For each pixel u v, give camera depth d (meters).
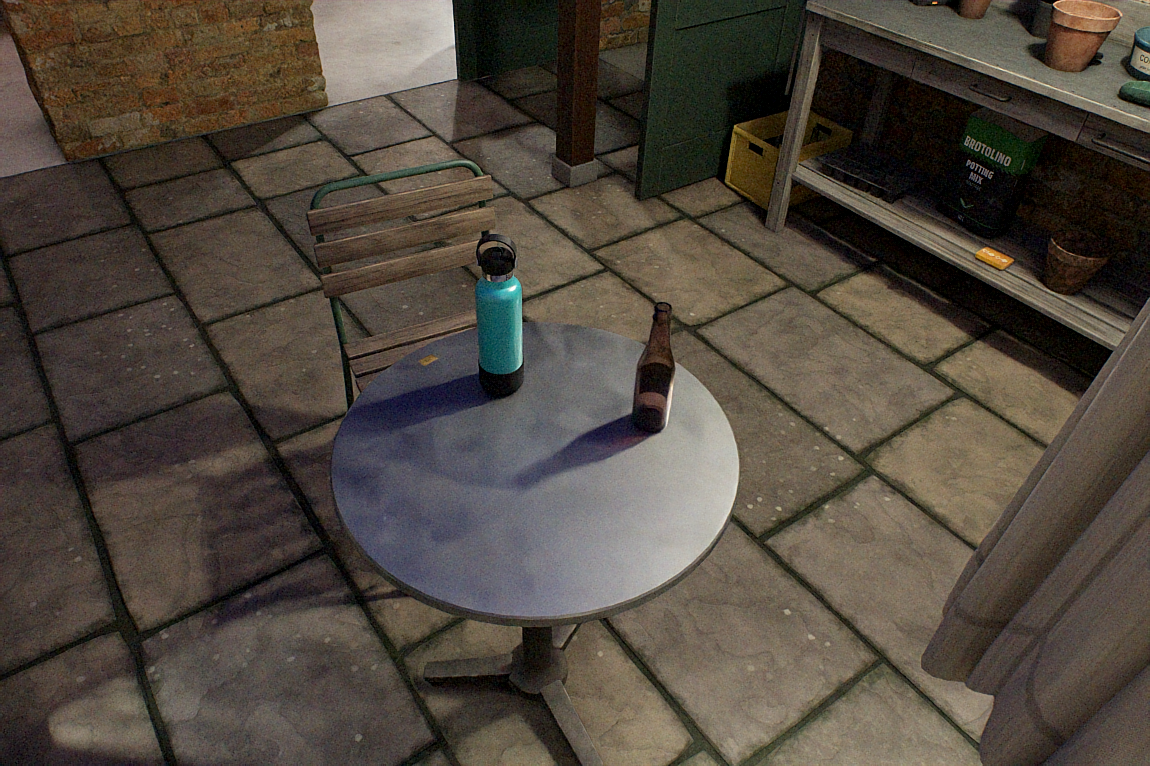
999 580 0.583
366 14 5.133
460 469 1.245
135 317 2.703
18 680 1.736
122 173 3.456
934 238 2.756
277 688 1.739
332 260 1.796
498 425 1.320
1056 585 0.521
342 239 1.785
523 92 4.255
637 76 4.473
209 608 1.882
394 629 1.855
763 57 3.359
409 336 1.942
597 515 1.184
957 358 2.669
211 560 1.981
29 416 2.339
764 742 1.683
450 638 1.842
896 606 1.941
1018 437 2.394
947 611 0.703
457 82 4.332
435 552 1.126
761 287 2.948
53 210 3.207
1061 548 0.544
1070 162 2.793
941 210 2.880
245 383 2.471
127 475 2.179
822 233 3.254
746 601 1.939
